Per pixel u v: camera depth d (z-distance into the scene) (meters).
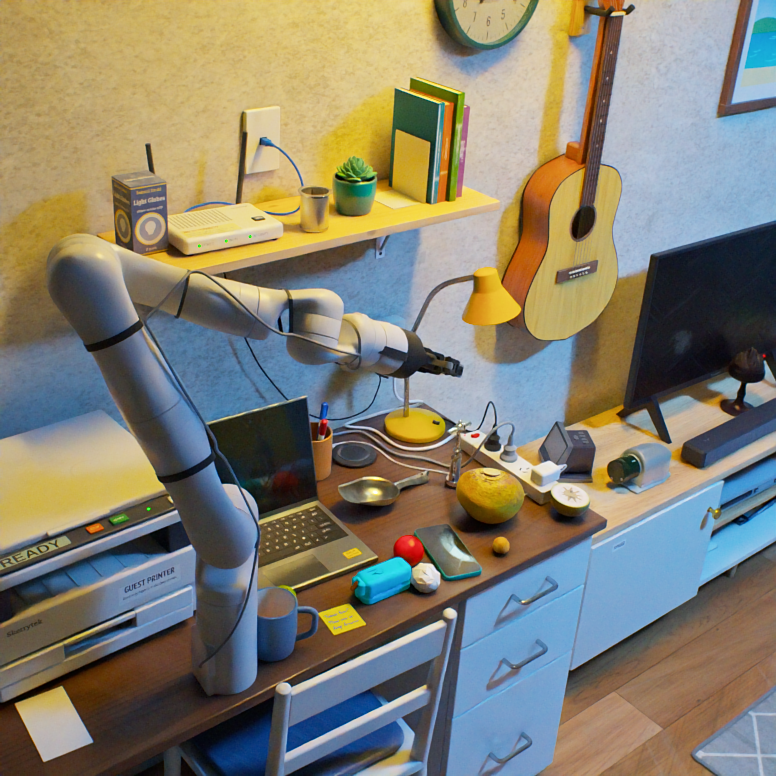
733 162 3.036
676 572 2.863
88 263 1.332
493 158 2.417
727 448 2.857
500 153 2.425
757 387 3.247
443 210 2.088
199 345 2.104
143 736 1.599
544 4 2.329
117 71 1.775
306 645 1.791
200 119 1.909
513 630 2.143
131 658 1.739
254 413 2.018
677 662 2.908
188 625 1.815
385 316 2.399
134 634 1.743
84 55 1.730
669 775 2.563
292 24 1.951
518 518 2.149
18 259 1.796
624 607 2.752
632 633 2.841
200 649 1.661
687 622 3.055
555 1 2.346
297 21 1.955
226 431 1.991
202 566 1.620
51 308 1.870
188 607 1.800
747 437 2.909
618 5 2.338
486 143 2.385
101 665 1.721
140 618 1.738
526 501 2.204
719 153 2.974
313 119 2.063
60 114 1.743
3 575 1.538
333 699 1.695
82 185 1.816
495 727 2.252
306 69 2.008
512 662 2.190
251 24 1.898
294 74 1.996
